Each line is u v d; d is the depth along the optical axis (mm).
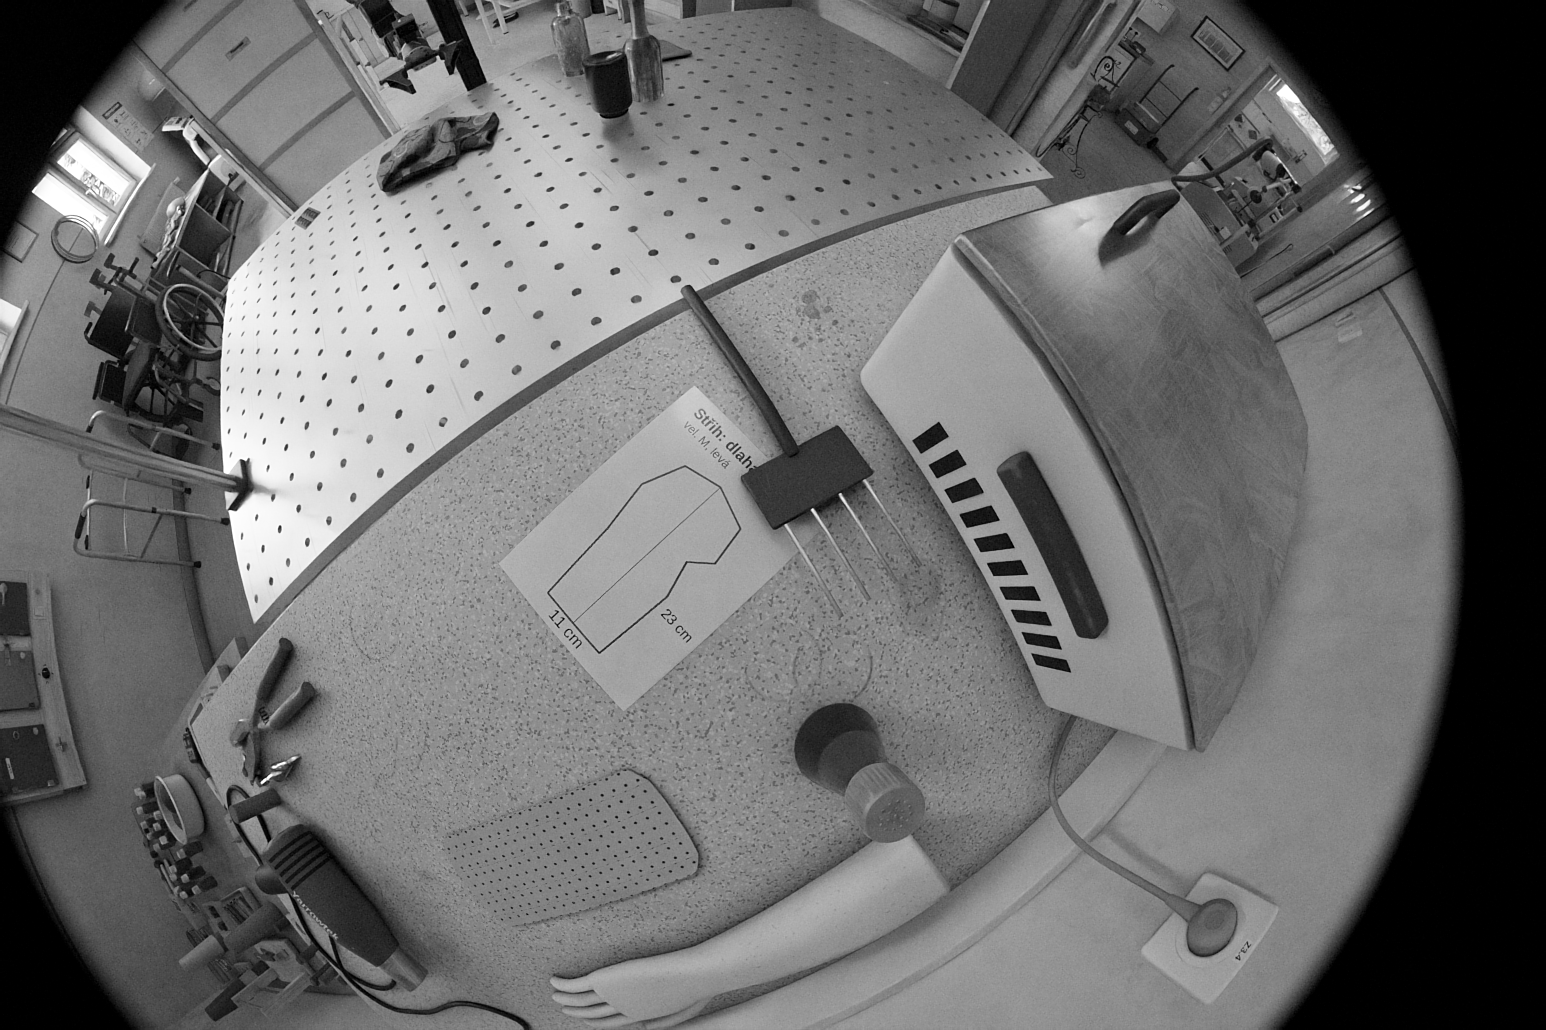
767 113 465
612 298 420
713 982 226
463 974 257
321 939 249
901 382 260
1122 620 166
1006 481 196
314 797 279
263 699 280
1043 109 687
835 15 899
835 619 303
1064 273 148
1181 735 133
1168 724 143
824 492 297
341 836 274
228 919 335
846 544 309
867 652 300
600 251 428
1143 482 135
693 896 276
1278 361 153
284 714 274
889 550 308
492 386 409
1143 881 135
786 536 309
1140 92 1258
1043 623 240
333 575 306
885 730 293
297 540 390
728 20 525
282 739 285
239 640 461
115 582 673
